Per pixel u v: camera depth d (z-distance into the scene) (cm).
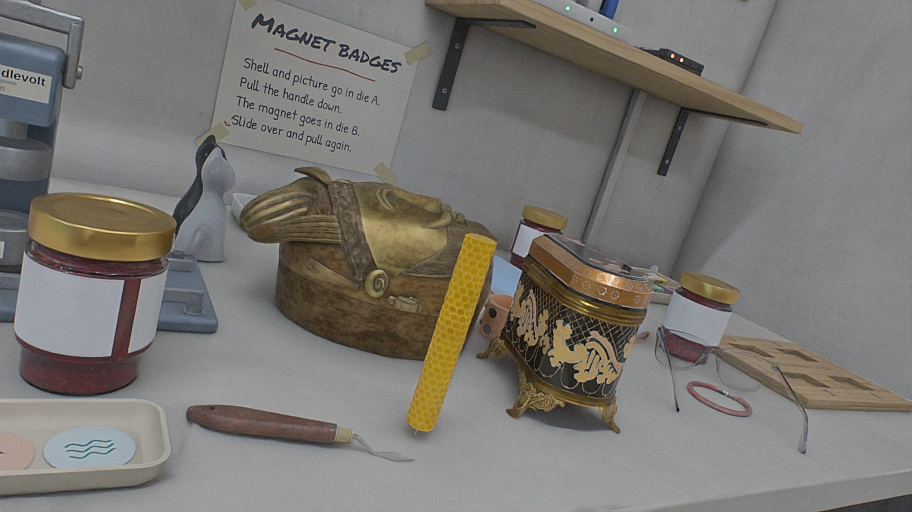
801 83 119.1
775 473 53.1
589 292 46.5
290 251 53.2
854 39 111.8
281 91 85.1
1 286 42.4
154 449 31.8
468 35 95.8
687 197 132.7
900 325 99.9
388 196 54.4
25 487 27.1
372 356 52.2
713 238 130.9
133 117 77.8
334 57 87.0
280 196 52.1
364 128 92.6
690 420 59.2
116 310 34.2
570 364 47.7
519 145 107.3
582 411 53.9
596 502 40.5
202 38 78.5
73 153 76.0
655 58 87.7
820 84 115.9
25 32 69.8
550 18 77.4
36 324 33.3
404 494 35.5
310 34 84.4
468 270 38.2
